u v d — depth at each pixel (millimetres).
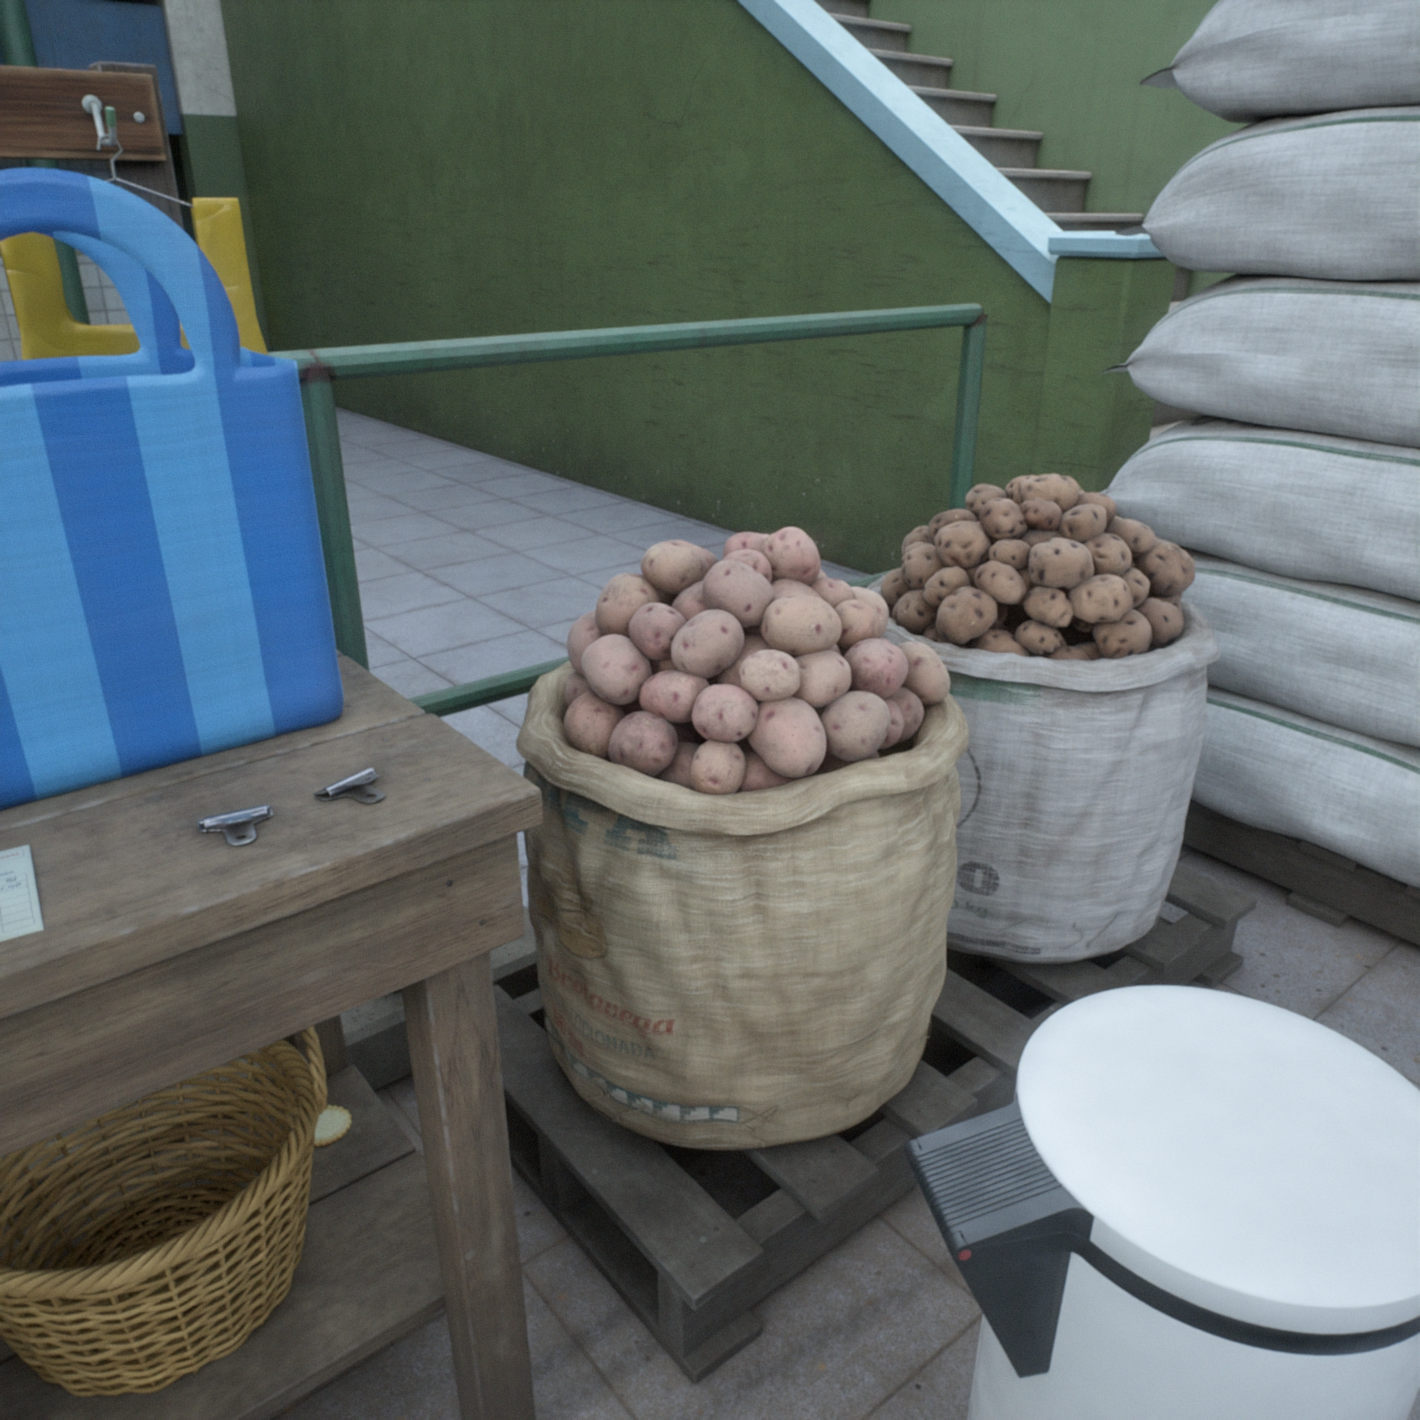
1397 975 1897
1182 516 2017
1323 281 1761
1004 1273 744
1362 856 1922
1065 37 5723
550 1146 1385
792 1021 1236
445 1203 1015
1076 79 5735
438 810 826
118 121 985
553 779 1209
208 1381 1024
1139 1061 836
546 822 1268
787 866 1170
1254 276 1876
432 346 1397
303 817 816
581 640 1315
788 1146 1368
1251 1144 760
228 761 899
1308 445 1829
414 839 798
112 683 842
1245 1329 678
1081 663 1472
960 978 1671
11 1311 916
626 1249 1370
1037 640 1524
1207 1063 833
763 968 1201
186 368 946
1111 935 1655
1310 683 1904
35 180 714
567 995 1330
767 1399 1216
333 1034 1380
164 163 1033
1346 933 2009
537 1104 1433
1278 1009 902
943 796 1301
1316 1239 692
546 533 4534
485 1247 1038
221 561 865
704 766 1161
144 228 761
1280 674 1940
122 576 823
